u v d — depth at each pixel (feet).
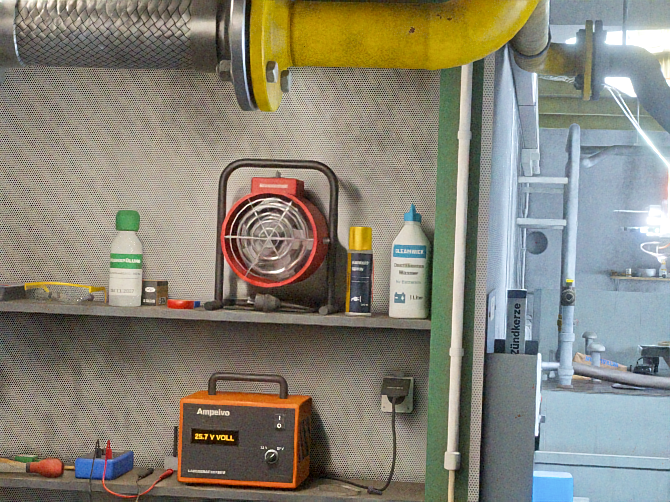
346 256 12.270
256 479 11.510
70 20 6.309
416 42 6.172
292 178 11.680
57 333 12.550
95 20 6.295
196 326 12.415
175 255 12.434
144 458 12.467
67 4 6.332
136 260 11.698
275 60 6.271
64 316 12.543
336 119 12.278
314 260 11.673
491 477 10.083
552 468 19.816
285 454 11.484
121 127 12.484
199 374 12.413
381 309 12.238
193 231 12.416
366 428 12.255
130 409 12.480
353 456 12.267
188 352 12.423
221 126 12.387
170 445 12.442
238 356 12.375
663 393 20.004
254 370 12.360
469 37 6.152
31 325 12.576
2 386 12.606
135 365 12.475
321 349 12.296
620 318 24.788
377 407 12.244
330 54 6.244
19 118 12.584
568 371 20.166
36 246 12.570
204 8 6.249
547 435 19.998
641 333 24.750
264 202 12.215
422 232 11.927
